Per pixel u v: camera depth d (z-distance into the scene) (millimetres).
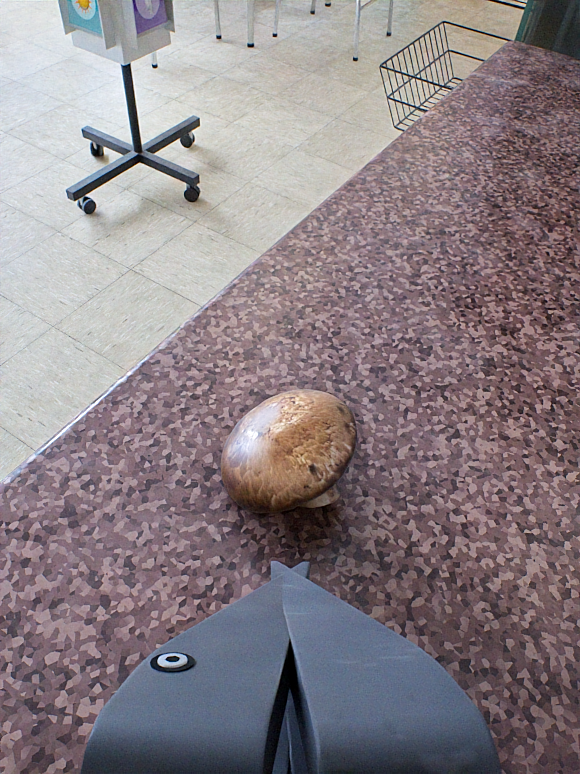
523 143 384
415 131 386
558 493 220
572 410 245
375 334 267
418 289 288
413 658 82
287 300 278
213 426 230
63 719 165
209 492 212
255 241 1875
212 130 2297
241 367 250
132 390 239
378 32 3004
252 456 187
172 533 201
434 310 279
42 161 2096
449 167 360
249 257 1824
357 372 252
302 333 265
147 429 228
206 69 2630
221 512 207
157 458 220
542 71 457
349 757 63
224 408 236
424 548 203
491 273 299
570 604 193
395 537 205
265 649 86
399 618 188
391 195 338
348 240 309
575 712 173
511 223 327
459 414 241
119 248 1817
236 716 67
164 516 205
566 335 273
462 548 204
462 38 3014
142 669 78
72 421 230
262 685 75
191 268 1776
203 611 186
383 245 308
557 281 297
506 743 167
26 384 1467
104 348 1556
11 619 181
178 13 3018
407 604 191
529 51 480
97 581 190
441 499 215
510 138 387
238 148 2223
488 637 185
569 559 203
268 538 202
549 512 214
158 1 1622
